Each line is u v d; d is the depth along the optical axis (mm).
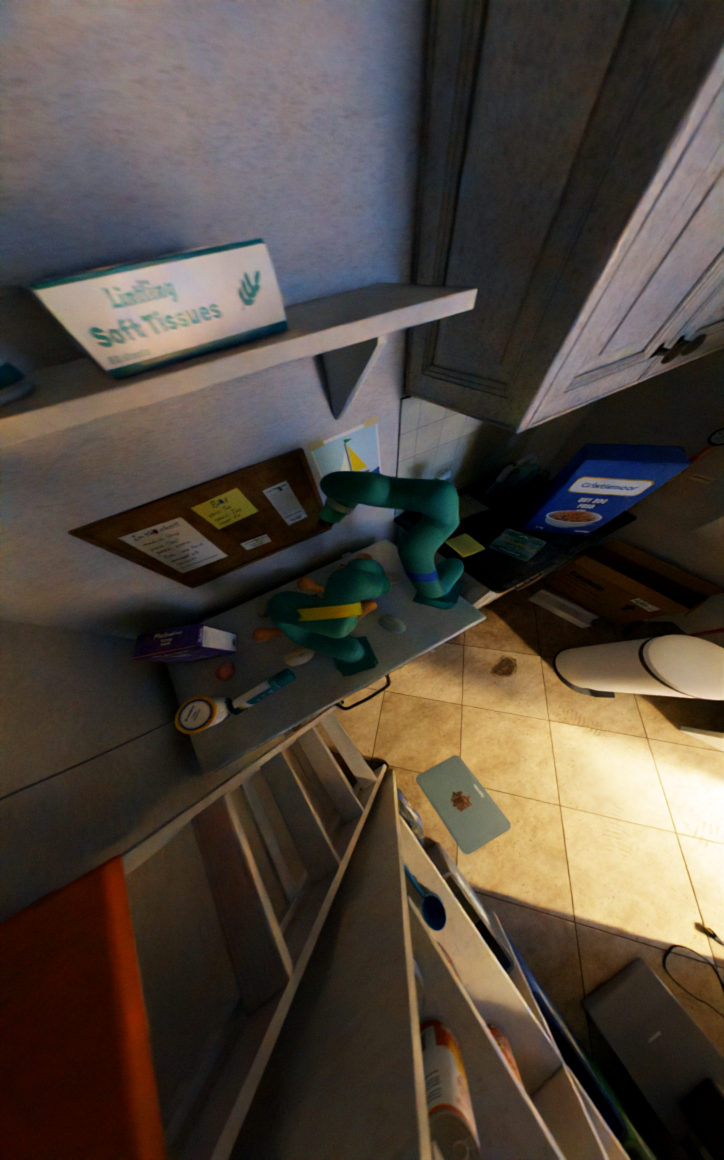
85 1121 246
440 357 487
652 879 1000
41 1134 242
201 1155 272
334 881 599
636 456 625
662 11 190
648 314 367
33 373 317
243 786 700
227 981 484
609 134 233
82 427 392
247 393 456
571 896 999
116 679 746
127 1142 240
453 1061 417
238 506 643
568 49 219
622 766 1194
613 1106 663
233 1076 326
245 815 781
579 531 889
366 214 347
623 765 1195
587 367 413
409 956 436
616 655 1078
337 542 1030
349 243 362
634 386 955
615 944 927
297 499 717
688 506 1060
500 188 296
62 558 550
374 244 375
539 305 341
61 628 717
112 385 255
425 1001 478
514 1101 418
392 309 309
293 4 227
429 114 300
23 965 300
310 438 588
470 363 452
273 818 865
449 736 1329
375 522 1039
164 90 231
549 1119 550
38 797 451
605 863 1035
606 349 387
